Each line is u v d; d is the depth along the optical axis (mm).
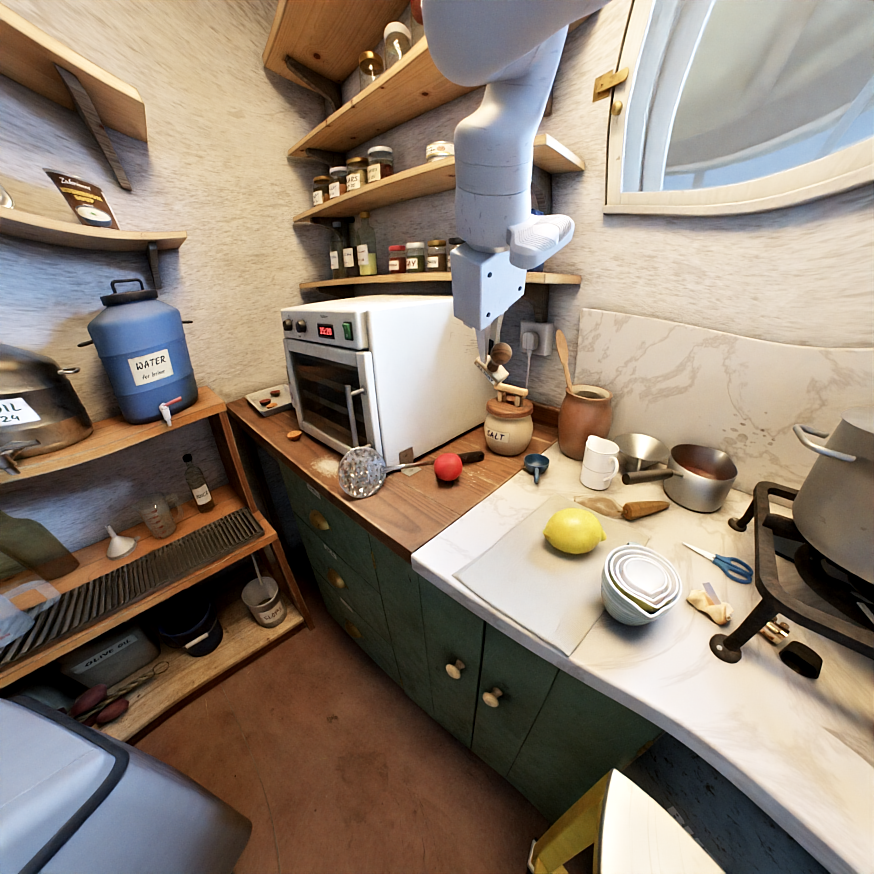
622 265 698
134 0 772
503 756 697
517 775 693
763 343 530
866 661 334
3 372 624
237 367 1266
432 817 733
